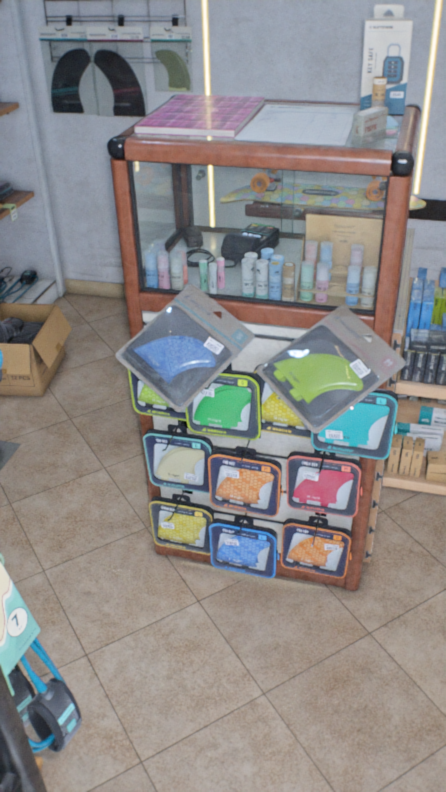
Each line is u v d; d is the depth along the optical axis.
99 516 2.221
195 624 1.879
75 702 0.981
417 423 1.921
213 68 2.729
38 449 2.501
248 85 2.732
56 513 2.235
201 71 2.747
